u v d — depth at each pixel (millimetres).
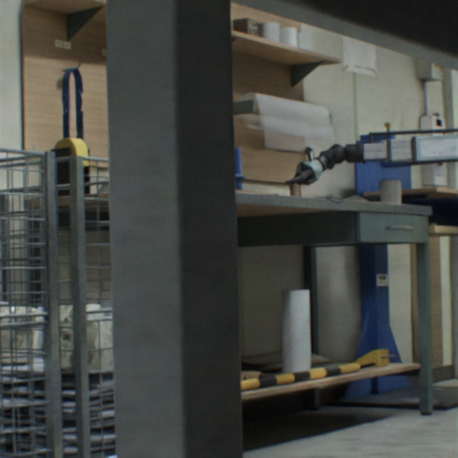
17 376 2469
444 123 5735
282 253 4641
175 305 326
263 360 4164
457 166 5877
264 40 4256
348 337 5022
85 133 3738
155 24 333
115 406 340
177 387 325
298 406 4679
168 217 329
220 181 342
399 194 4383
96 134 3779
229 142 346
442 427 4020
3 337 2761
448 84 5892
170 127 329
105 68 3828
